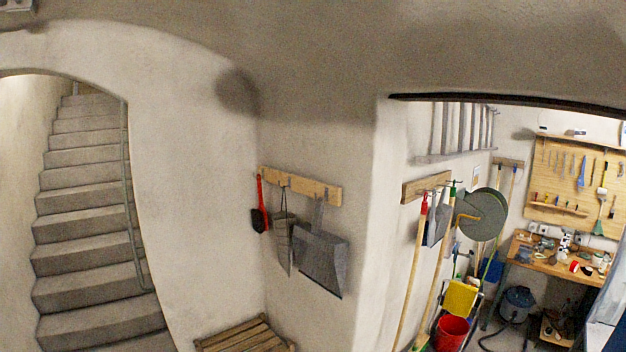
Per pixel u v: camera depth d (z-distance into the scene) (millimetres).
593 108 297
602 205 1355
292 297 1075
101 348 1078
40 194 1463
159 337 1376
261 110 1073
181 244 958
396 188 788
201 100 923
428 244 1000
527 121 1935
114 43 635
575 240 1586
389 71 585
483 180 2216
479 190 1556
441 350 1601
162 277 911
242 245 1171
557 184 1739
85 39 552
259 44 763
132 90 726
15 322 577
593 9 182
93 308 1245
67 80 2504
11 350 439
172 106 850
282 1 519
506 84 396
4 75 382
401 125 741
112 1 474
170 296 941
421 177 1064
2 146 802
